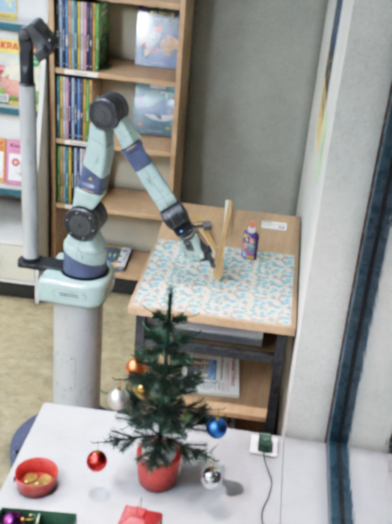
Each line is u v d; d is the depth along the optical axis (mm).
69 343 2897
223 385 3038
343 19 2420
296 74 4015
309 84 4028
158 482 2391
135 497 2395
